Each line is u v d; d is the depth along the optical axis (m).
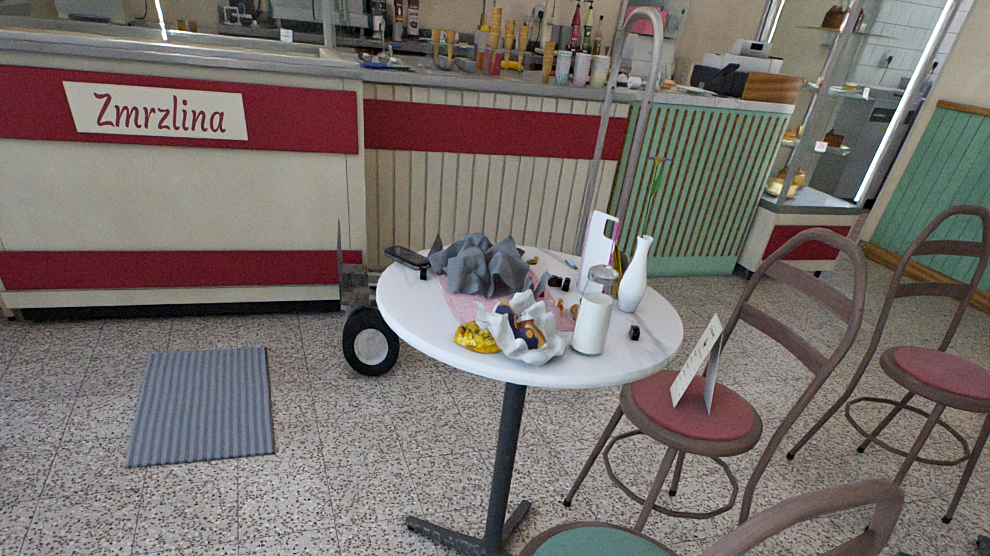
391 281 1.168
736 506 2.002
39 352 2.308
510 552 1.728
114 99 2.045
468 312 1.085
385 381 2.403
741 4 4.902
